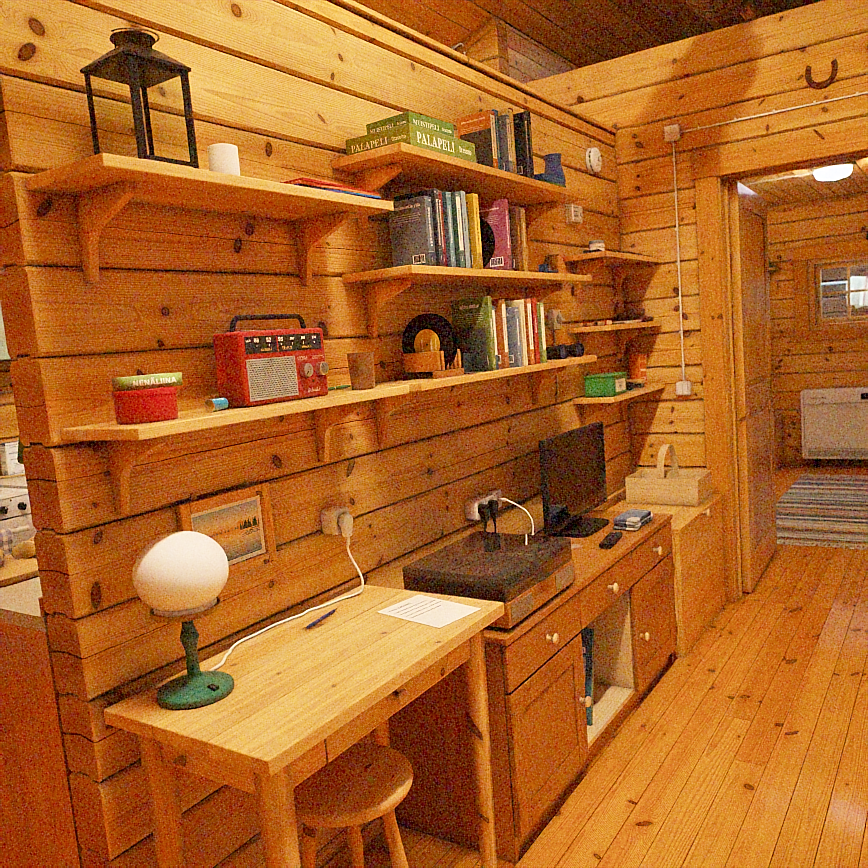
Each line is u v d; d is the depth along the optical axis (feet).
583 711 7.873
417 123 6.846
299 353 5.714
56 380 4.779
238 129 6.058
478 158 8.010
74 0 4.904
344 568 7.019
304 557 6.590
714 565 12.011
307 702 4.817
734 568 12.554
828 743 8.295
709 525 11.772
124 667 5.167
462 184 8.078
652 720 9.081
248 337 5.299
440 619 6.049
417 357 7.300
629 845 6.933
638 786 7.807
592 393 11.065
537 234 10.242
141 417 4.658
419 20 12.609
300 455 6.550
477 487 8.960
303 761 4.640
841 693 9.345
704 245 12.005
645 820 7.264
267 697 4.934
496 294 9.332
